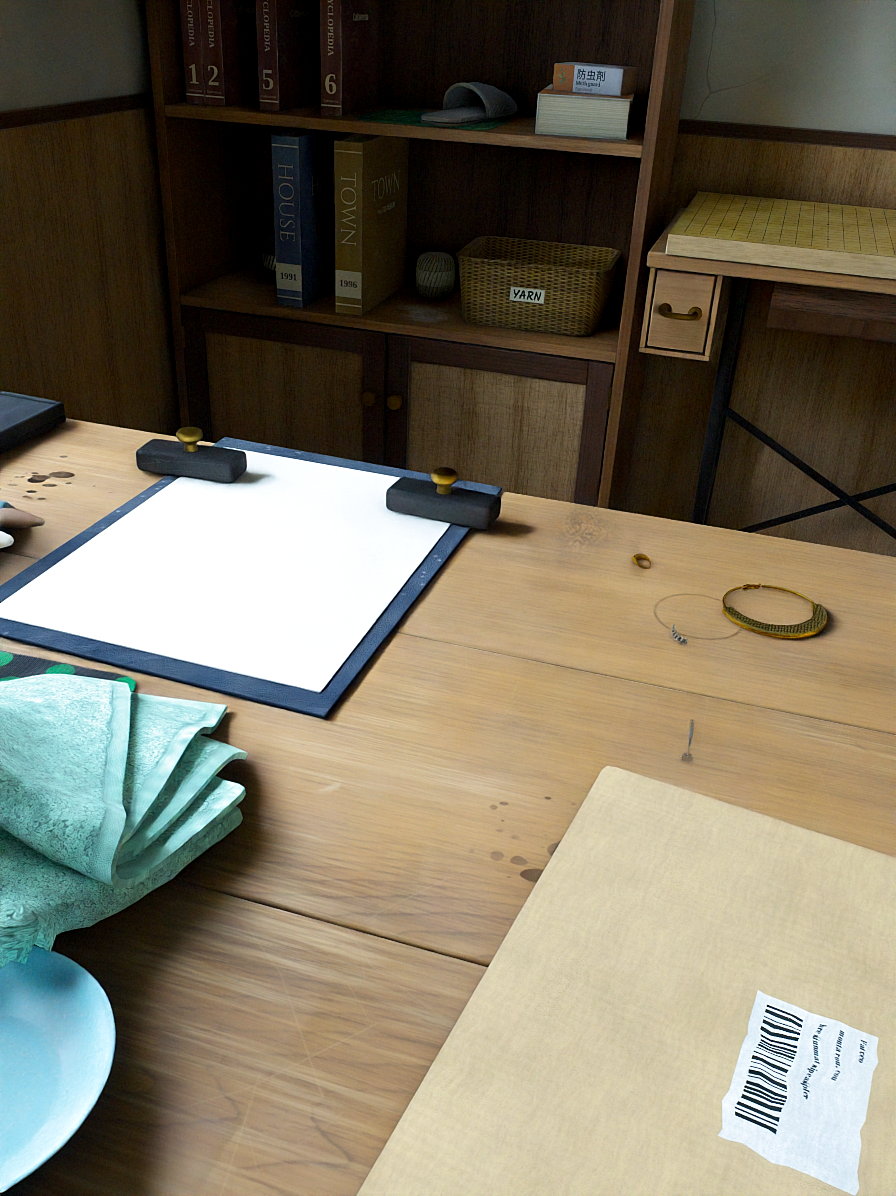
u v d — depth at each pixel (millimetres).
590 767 599
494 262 1868
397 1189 381
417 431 2025
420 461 2052
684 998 459
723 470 2188
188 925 487
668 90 1687
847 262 1527
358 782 579
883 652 719
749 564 822
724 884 518
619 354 1833
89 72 1739
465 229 2104
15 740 506
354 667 670
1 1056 420
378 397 2009
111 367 1948
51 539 807
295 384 2056
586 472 1954
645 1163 393
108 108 1797
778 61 1825
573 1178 387
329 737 612
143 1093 414
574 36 1888
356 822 552
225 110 1843
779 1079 427
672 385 2137
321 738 611
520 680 671
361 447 2077
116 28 1784
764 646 719
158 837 507
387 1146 395
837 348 2011
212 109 1849
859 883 523
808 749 622
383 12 1964
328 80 1818
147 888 490
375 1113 411
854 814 574
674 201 1976
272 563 782
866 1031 448
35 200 1669
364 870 522
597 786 578
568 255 2021
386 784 579
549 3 1876
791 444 2121
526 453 1979
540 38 1906
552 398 1914
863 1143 404
